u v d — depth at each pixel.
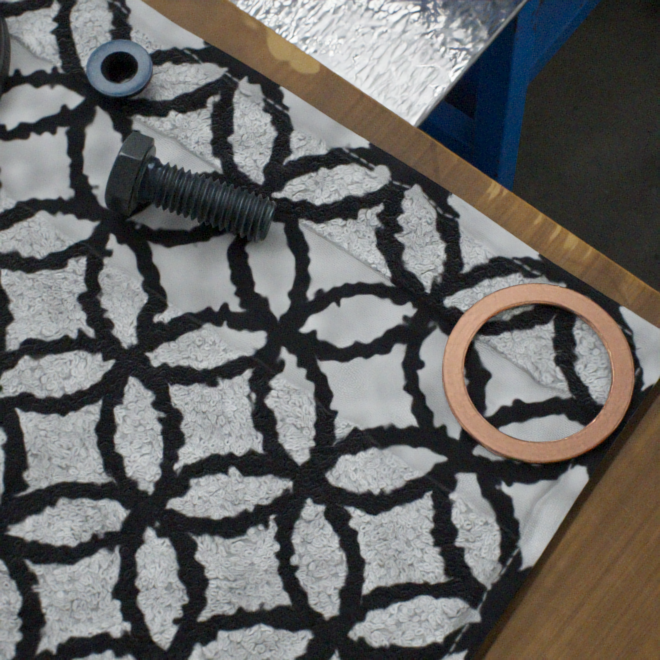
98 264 0.430
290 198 0.435
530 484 0.405
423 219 0.431
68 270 0.430
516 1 0.986
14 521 0.406
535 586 0.400
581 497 0.407
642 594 0.398
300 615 0.395
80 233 0.433
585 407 0.411
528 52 1.062
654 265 1.394
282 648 0.393
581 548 0.403
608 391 0.412
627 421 0.409
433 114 1.214
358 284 0.425
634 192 1.419
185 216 0.425
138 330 0.423
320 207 0.433
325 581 0.398
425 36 0.980
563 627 0.396
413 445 0.409
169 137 0.442
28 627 0.397
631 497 0.407
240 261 0.429
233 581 0.399
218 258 0.429
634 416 0.414
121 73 0.450
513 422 0.410
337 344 0.420
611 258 1.398
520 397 0.413
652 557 0.401
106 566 0.402
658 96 1.451
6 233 0.434
